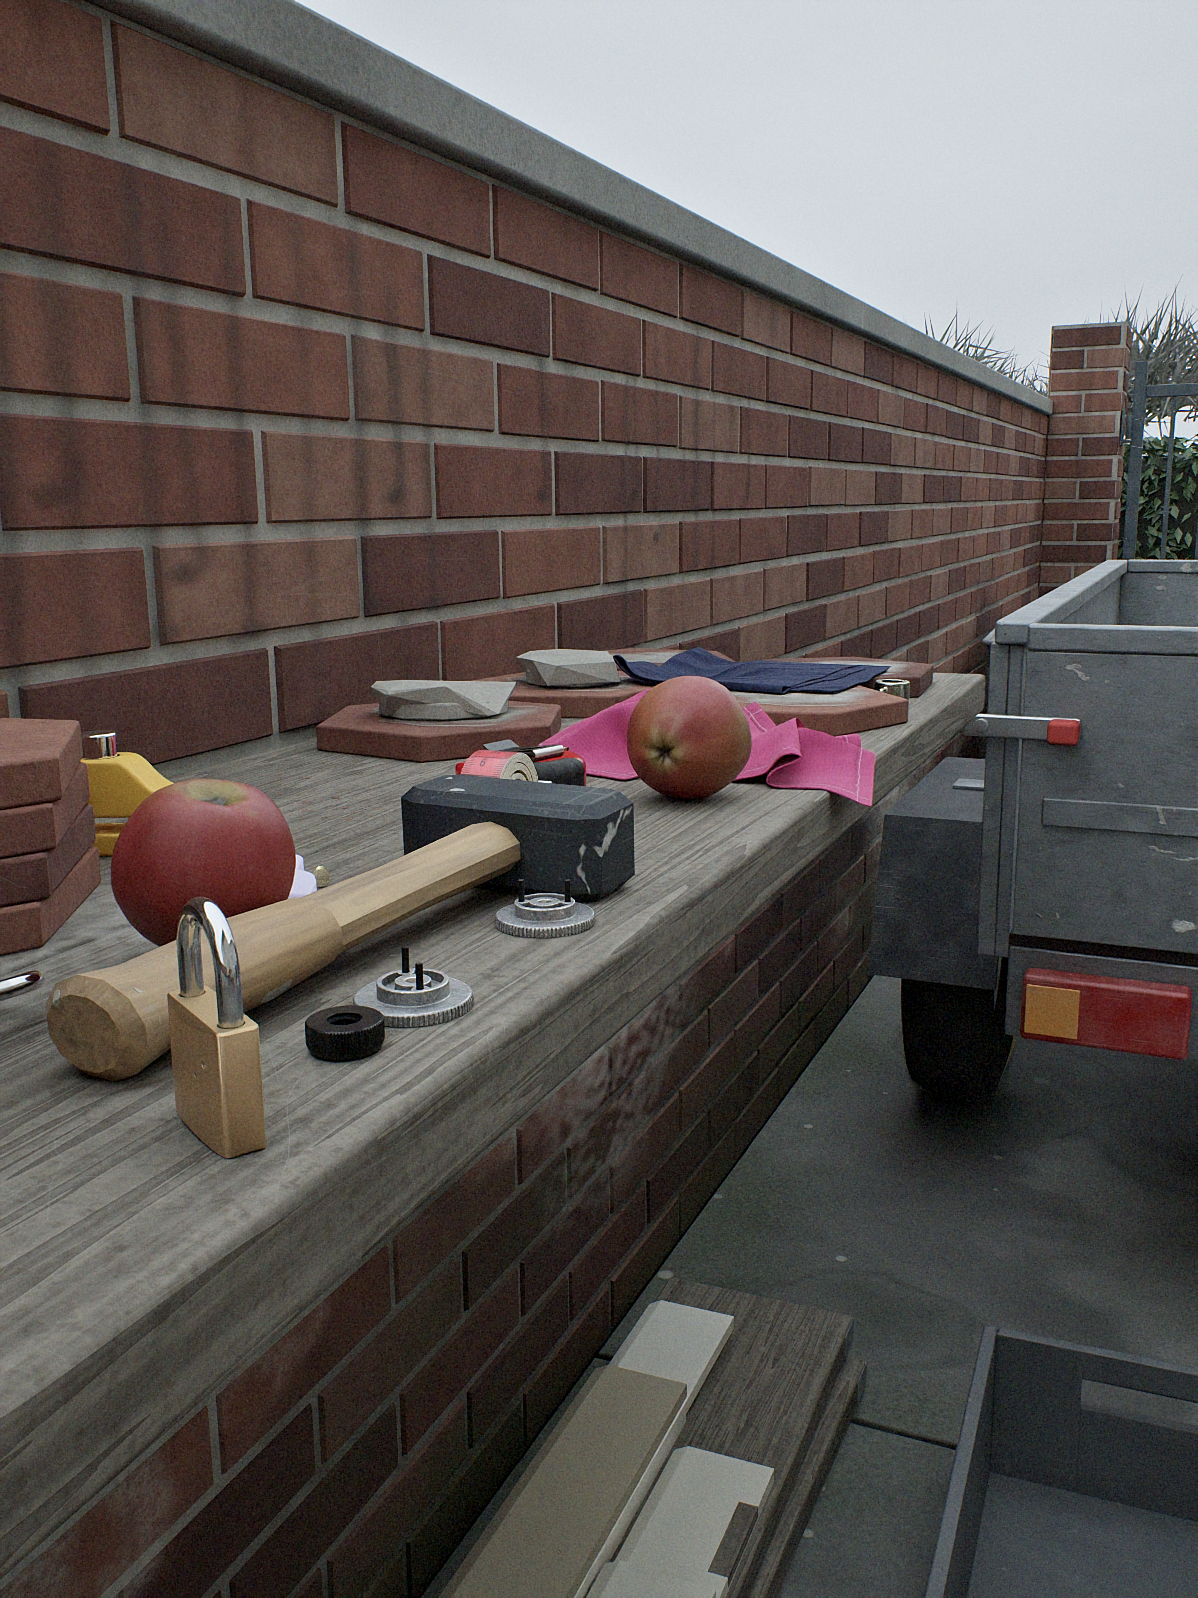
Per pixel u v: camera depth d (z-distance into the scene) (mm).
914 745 1022
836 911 2553
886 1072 2414
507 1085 445
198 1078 363
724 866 640
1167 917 1461
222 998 353
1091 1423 1352
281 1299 340
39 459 770
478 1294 1332
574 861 574
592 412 1428
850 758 850
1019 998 1557
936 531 3177
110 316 810
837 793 802
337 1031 418
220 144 886
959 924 1978
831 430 2278
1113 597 2670
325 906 484
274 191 943
